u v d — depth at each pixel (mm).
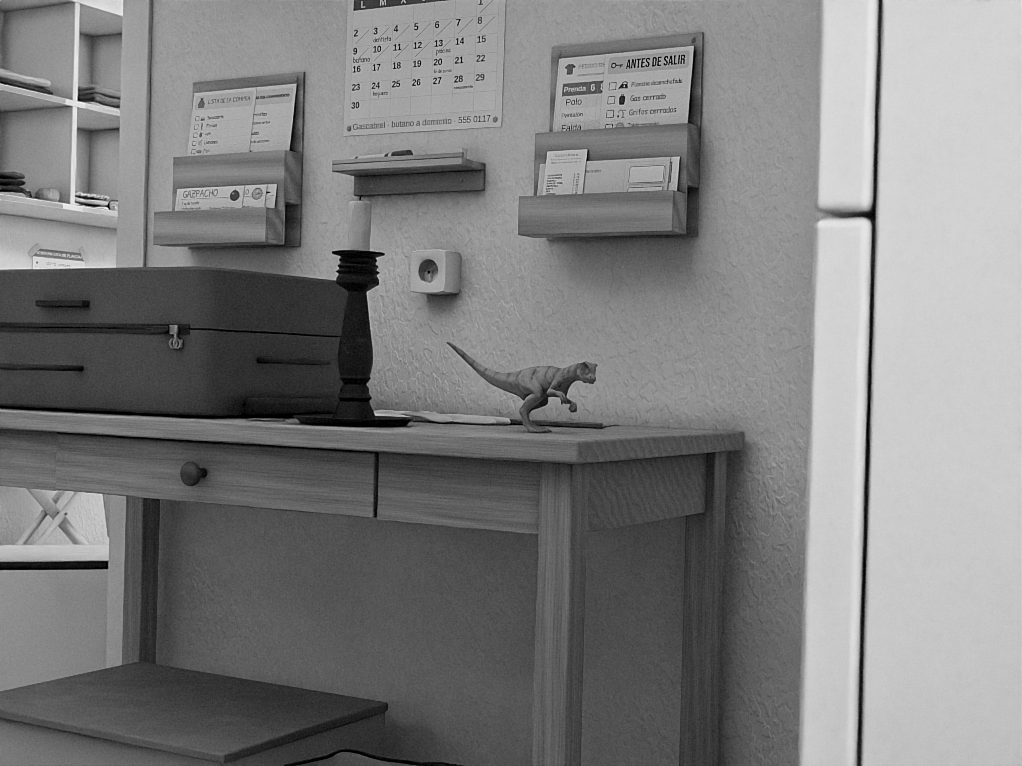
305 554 2603
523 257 2386
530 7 2384
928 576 430
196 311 2066
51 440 2200
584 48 2327
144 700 2359
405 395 2499
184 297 2075
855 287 442
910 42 434
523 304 2385
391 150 2519
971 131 425
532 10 2382
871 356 445
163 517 2772
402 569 2498
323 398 2252
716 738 2162
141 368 2115
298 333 2233
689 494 2085
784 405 2162
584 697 2322
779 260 2168
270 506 1982
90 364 2166
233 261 2693
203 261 2729
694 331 2235
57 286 2202
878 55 443
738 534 2196
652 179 2202
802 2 2154
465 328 2440
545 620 1763
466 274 2440
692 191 2232
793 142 2159
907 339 434
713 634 2141
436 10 2474
